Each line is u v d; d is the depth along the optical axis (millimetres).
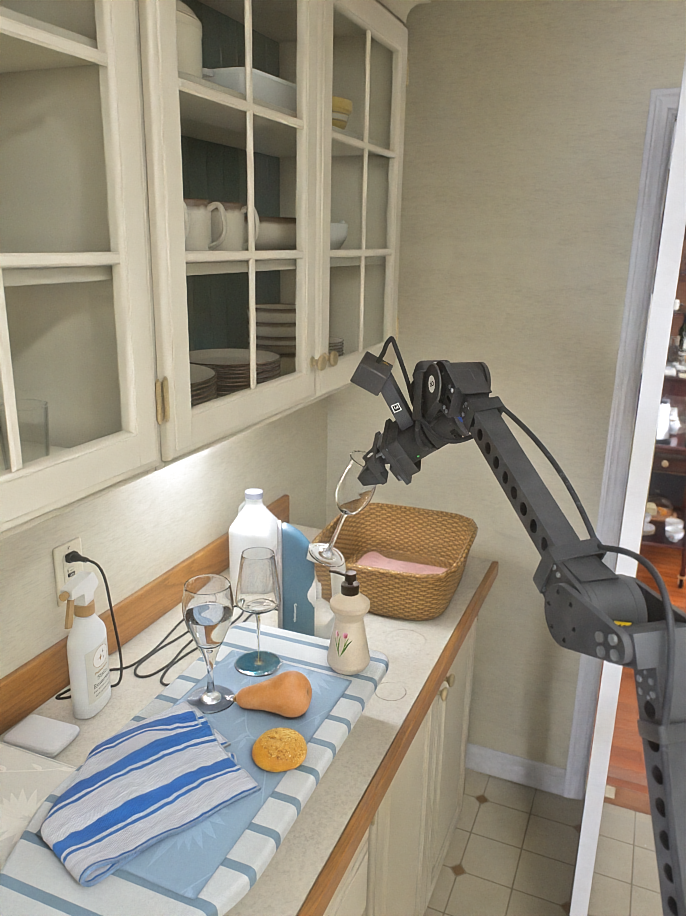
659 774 650
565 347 2052
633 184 1886
